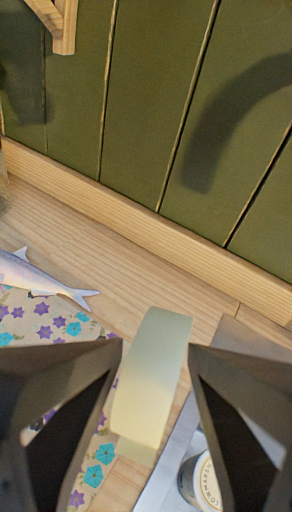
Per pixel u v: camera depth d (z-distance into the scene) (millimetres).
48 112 412
